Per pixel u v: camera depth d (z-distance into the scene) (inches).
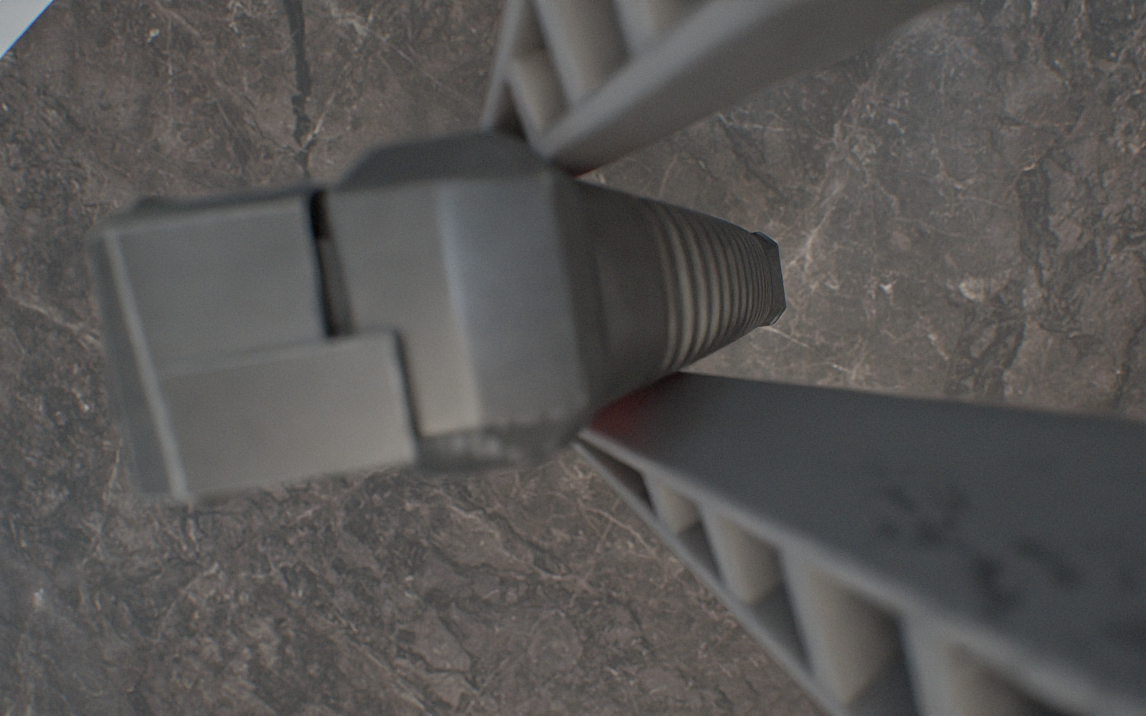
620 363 1.97
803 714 15.43
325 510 15.23
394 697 16.54
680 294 2.40
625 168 12.49
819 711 15.36
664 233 2.37
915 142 11.83
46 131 13.44
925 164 11.92
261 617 16.29
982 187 11.92
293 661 16.57
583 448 2.80
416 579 15.49
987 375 12.84
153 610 16.61
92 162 13.52
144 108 13.10
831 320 12.86
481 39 12.12
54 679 17.72
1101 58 11.14
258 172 13.22
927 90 11.58
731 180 12.35
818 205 12.31
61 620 17.07
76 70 13.02
